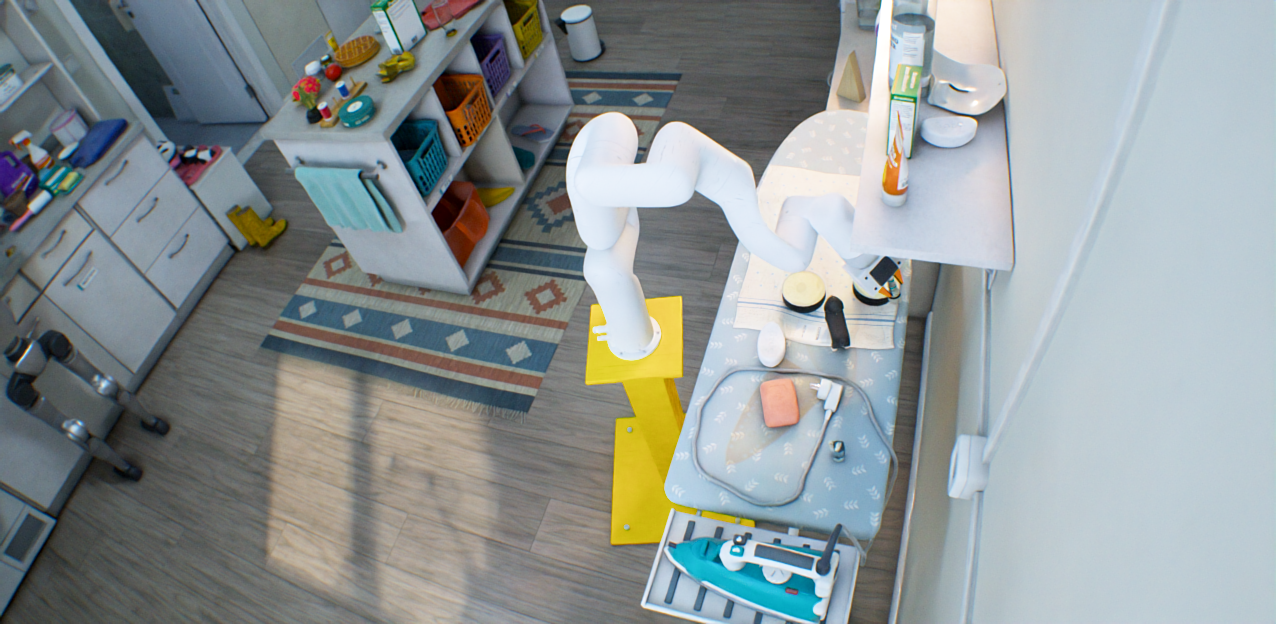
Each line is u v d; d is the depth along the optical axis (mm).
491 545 2139
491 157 2987
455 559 2125
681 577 1121
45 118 2698
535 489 2245
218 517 2354
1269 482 231
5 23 2364
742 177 1131
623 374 1545
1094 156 562
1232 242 294
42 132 2695
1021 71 964
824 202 1148
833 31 3644
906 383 2246
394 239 2632
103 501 2482
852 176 1615
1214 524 271
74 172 2519
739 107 3337
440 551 2150
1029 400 716
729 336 1395
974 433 1057
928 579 1263
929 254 943
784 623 1040
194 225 3046
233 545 2267
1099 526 429
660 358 1555
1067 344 594
